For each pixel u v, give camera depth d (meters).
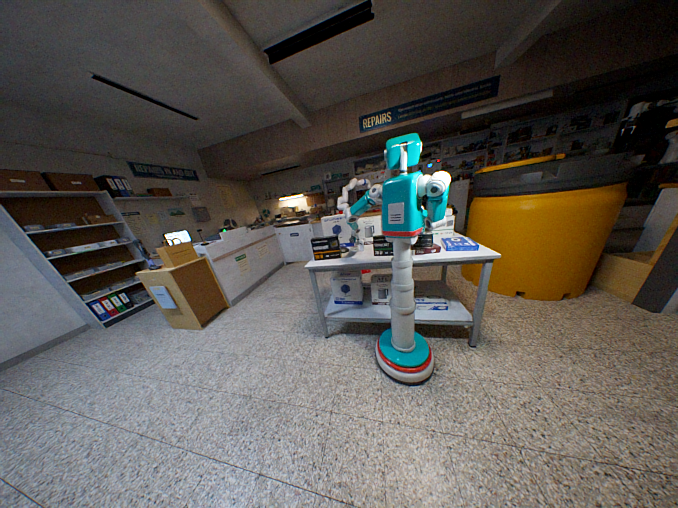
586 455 0.706
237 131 3.513
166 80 2.012
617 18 2.136
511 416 0.855
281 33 1.699
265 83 2.024
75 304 2.229
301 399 1.088
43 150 2.159
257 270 2.876
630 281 1.370
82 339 2.185
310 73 2.285
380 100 2.954
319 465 0.802
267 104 2.792
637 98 3.256
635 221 2.473
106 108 2.286
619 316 1.275
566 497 0.626
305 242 3.389
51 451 1.039
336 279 1.506
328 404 1.036
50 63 1.610
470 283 1.970
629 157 1.207
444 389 1.012
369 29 1.813
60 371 1.691
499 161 3.909
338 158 4.632
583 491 0.632
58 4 1.227
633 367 0.964
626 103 3.166
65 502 0.823
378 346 1.226
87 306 2.210
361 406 0.999
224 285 2.247
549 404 0.874
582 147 3.549
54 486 0.885
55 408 1.312
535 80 2.480
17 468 0.985
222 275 2.228
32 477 0.934
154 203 3.214
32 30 1.347
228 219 4.480
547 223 1.336
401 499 0.679
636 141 4.892
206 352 1.613
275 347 1.533
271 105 2.837
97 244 2.349
